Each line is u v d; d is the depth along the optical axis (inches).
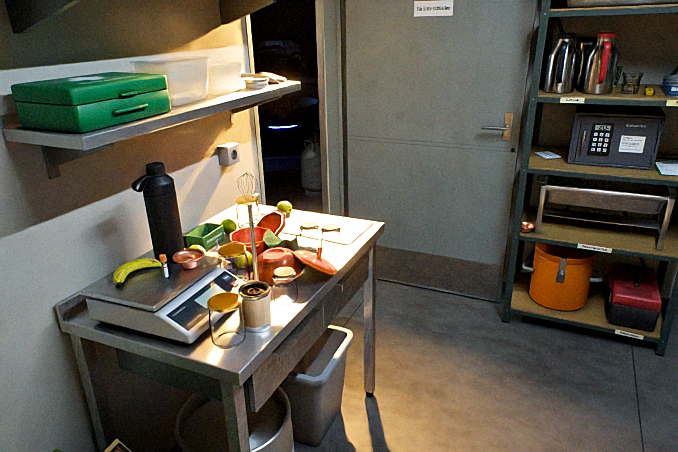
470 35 102.11
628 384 94.65
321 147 137.92
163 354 51.29
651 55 100.55
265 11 265.78
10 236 51.09
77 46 54.70
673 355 102.17
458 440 83.08
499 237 114.69
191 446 65.96
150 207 57.03
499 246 115.46
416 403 90.90
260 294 52.86
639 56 101.37
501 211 112.35
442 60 106.02
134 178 64.15
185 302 53.68
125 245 64.40
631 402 90.45
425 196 118.51
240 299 50.57
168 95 54.70
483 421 86.74
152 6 63.01
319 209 180.93
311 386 74.82
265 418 69.70
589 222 109.78
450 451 81.08
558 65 91.98
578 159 99.51
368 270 80.30
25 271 53.03
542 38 90.49
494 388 94.10
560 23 104.25
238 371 47.78
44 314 55.71
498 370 98.68
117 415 67.57
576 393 92.62
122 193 62.78
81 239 58.47
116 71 59.53
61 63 53.34
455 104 108.13
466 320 114.54
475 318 115.21
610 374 97.20
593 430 84.68
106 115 47.96
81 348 57.89
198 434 67.55
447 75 106.68
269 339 52.30
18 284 52.57
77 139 45.11
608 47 88.02
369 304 84.77
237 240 71.88
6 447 54.25
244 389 53.61
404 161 117.54
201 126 74.07
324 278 63.94
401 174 119.02
